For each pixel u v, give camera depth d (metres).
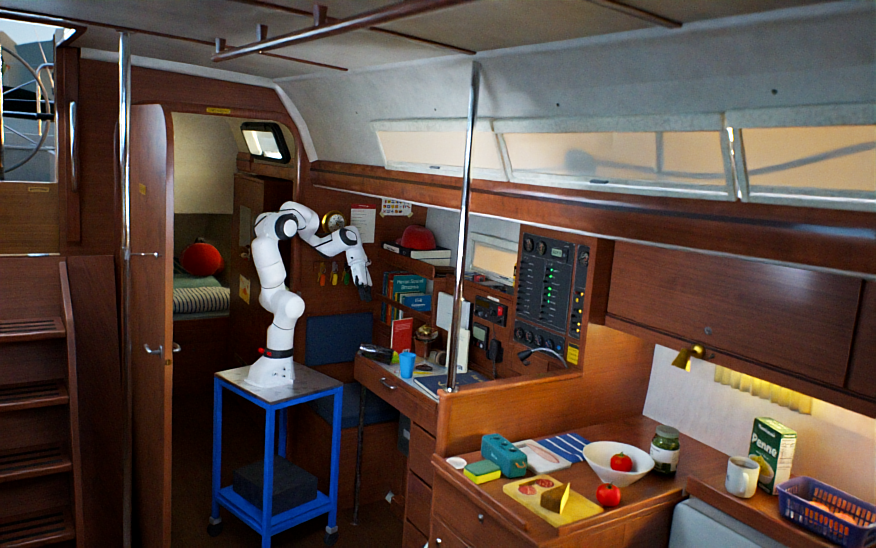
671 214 1.618
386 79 2.445
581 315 2.618
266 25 1.875
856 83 1.187
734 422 2.313
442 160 2.447
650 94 1.562
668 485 2.059
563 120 1.813
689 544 1.917
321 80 2.866
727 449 2.325
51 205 2.937
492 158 2.186
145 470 2.809
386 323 3.824
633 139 1.662
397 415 3.522
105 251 3.056
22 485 2.763
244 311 4.489
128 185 2.319
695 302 2.103
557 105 1.834
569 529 1.745
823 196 1.315
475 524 1.938
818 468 2.064
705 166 1.521
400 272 3.854
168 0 1.664
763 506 1.901
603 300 2.397
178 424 4.258
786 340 1.866
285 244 4.241
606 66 1.598
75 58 2.849
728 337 2.012
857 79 1.181
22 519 2.707
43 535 2.614
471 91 1.952
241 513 2.946
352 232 3.180
